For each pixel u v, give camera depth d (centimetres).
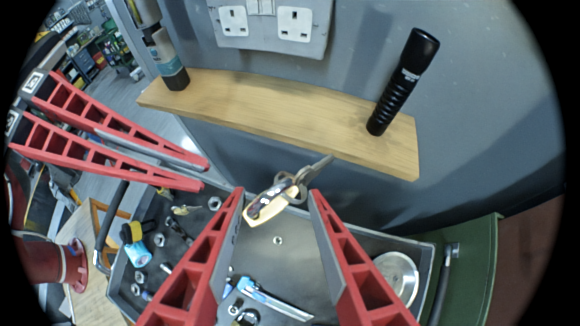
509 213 29.7
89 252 31.7
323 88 26.5
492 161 21.5
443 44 12.9
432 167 32.5
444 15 10.0
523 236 12.9
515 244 14.4
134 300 27.1
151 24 15.2
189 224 37.1
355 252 5.2
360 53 19.5
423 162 32.5
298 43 17.2
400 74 13.9
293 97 25.5
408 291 27.2
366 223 89.6
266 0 13.1
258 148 53.9
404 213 60.5
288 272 32.9
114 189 125.3
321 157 46.3
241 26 16.7
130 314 23.3
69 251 25.9
